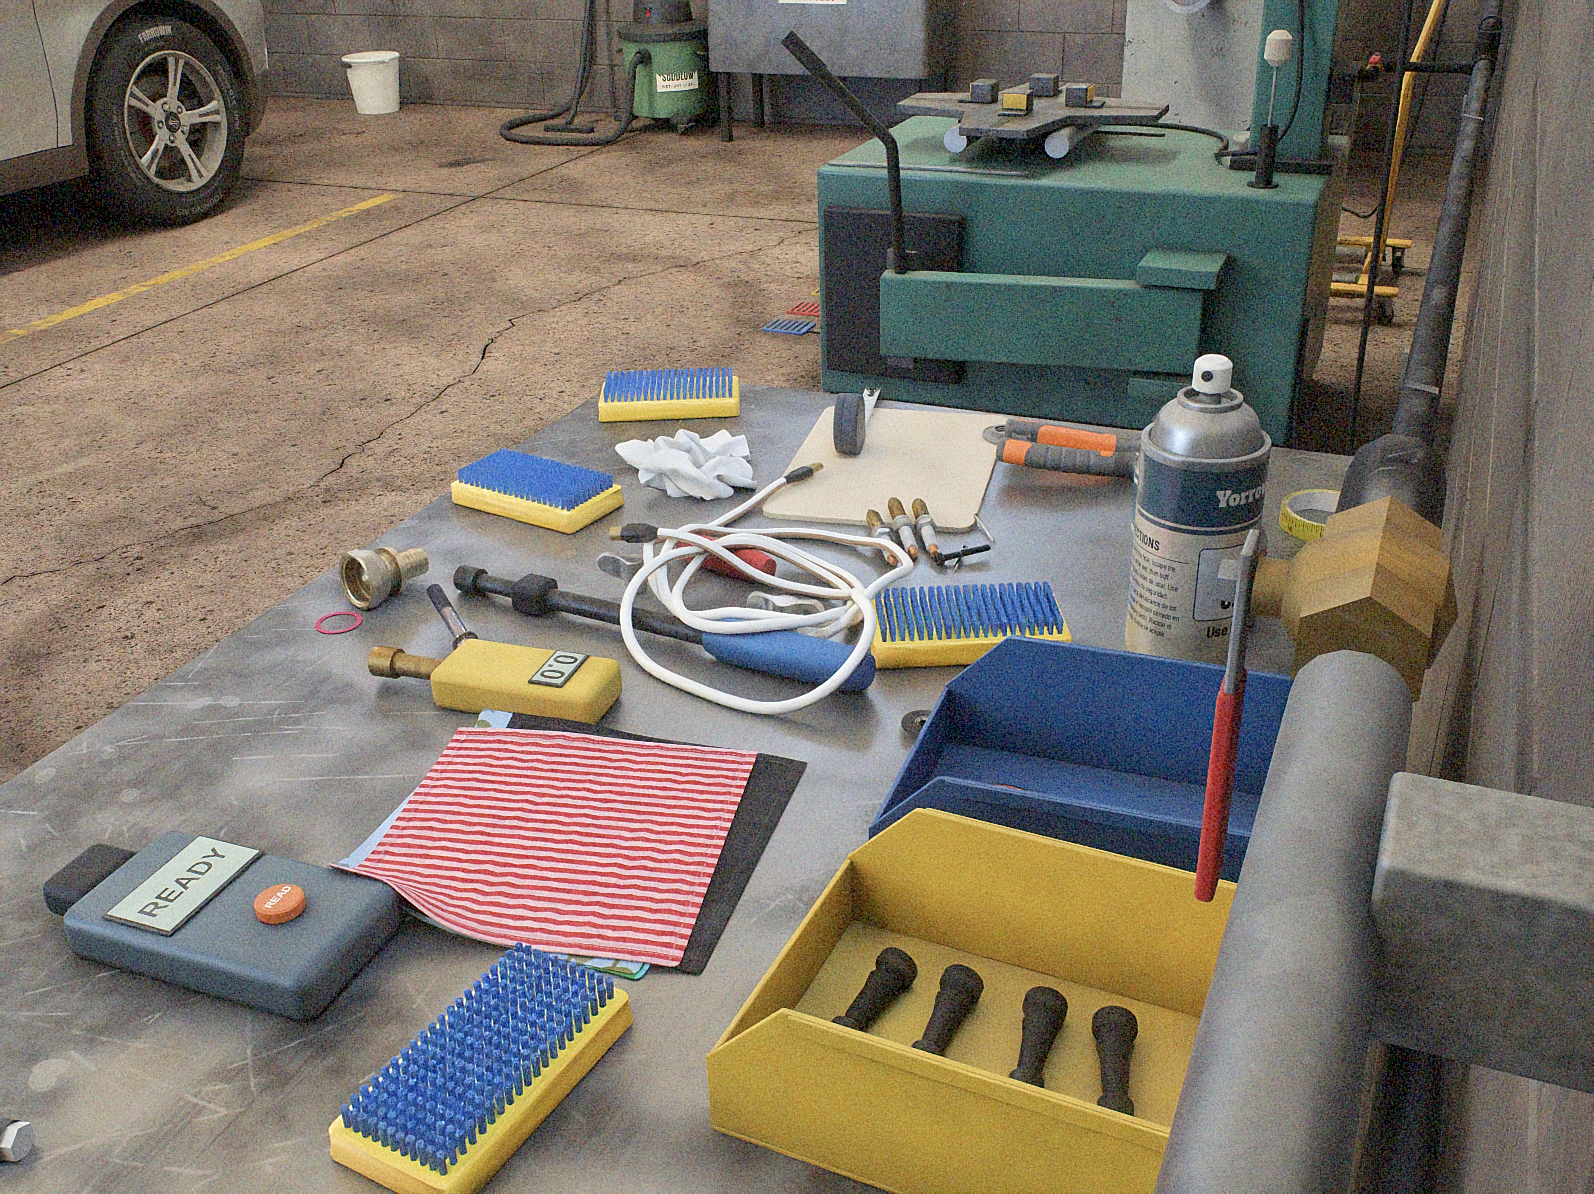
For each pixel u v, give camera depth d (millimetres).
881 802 804
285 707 908
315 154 6744
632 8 7128
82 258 5254
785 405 1335
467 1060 615
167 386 4039
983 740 839
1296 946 249
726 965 695
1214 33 5199
